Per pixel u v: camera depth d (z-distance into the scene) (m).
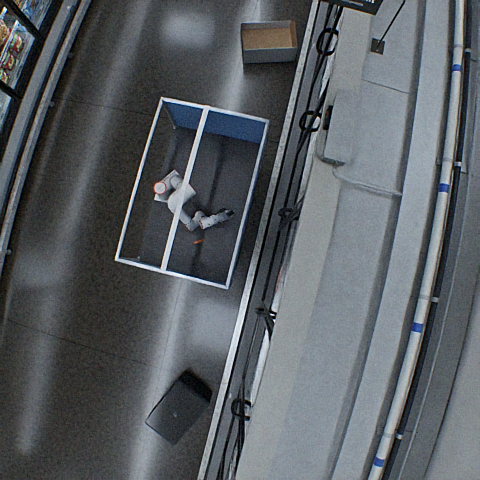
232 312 4.029
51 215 4.106
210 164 3.348
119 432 3.913
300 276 1.907
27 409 3.923
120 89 4.227
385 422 1.874
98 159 4.158
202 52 4.266
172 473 3.877
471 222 1.962
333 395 1.887
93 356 3.982
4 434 3.892
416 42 2.048
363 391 1.836
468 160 1.990
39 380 3.954
